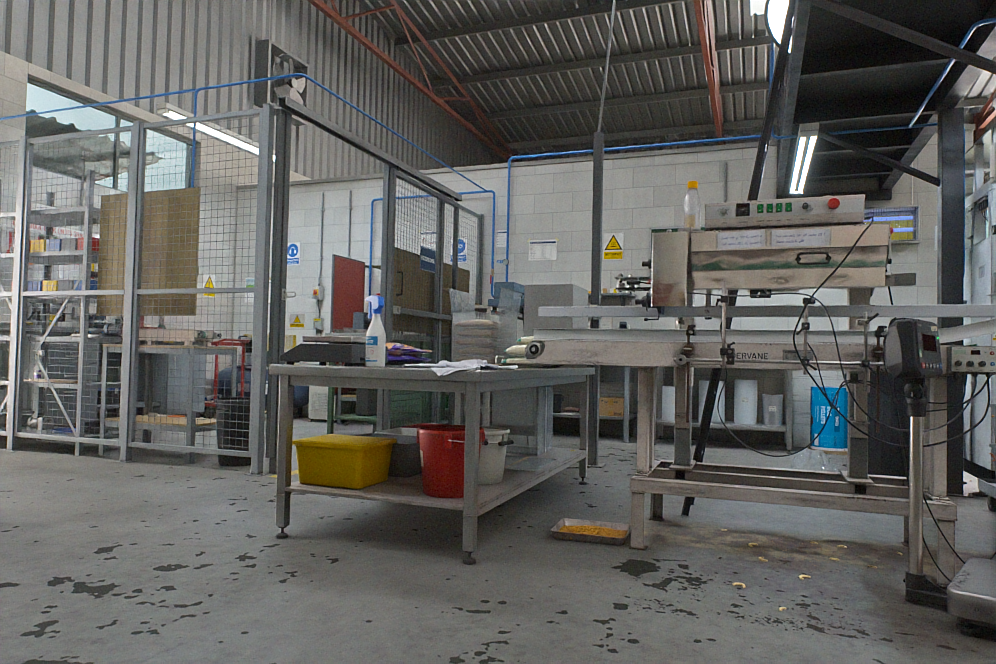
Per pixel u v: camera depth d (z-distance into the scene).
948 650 1.775
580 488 3.891
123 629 1.792
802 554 2.641
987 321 2.332
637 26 11.302
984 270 3.772
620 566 2.436
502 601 2.060
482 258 7.225
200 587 2.123
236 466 4.378
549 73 12.556
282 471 2.710
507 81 13.233
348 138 4.736
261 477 4.012
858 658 1.715
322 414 7.315
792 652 1.742
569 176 6.938
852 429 2.746
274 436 4.150
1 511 3.045
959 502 3.729
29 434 4.776
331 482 2.721
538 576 2.304
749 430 6.253
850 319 2.766
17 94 5.920
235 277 8.378
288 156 4.232
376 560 2.443
